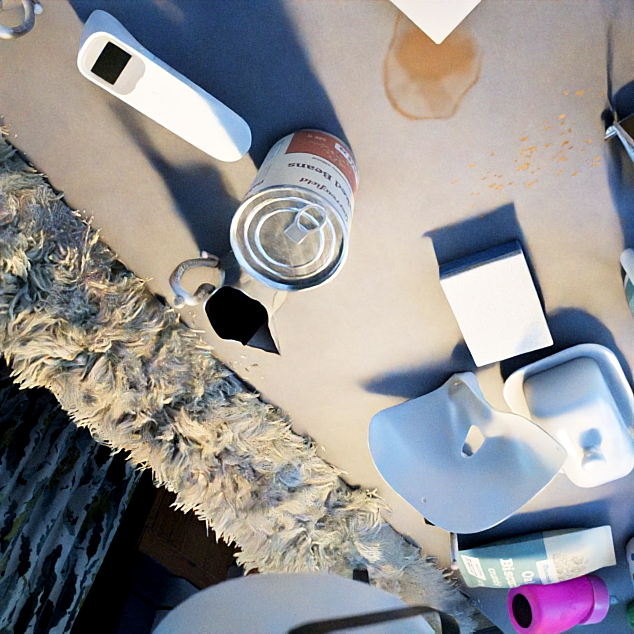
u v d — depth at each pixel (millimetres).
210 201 493
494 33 394
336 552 680
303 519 663
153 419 558
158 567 1353
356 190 450
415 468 584
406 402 591
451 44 401
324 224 373
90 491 1383
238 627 116
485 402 538
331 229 376
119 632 1195
